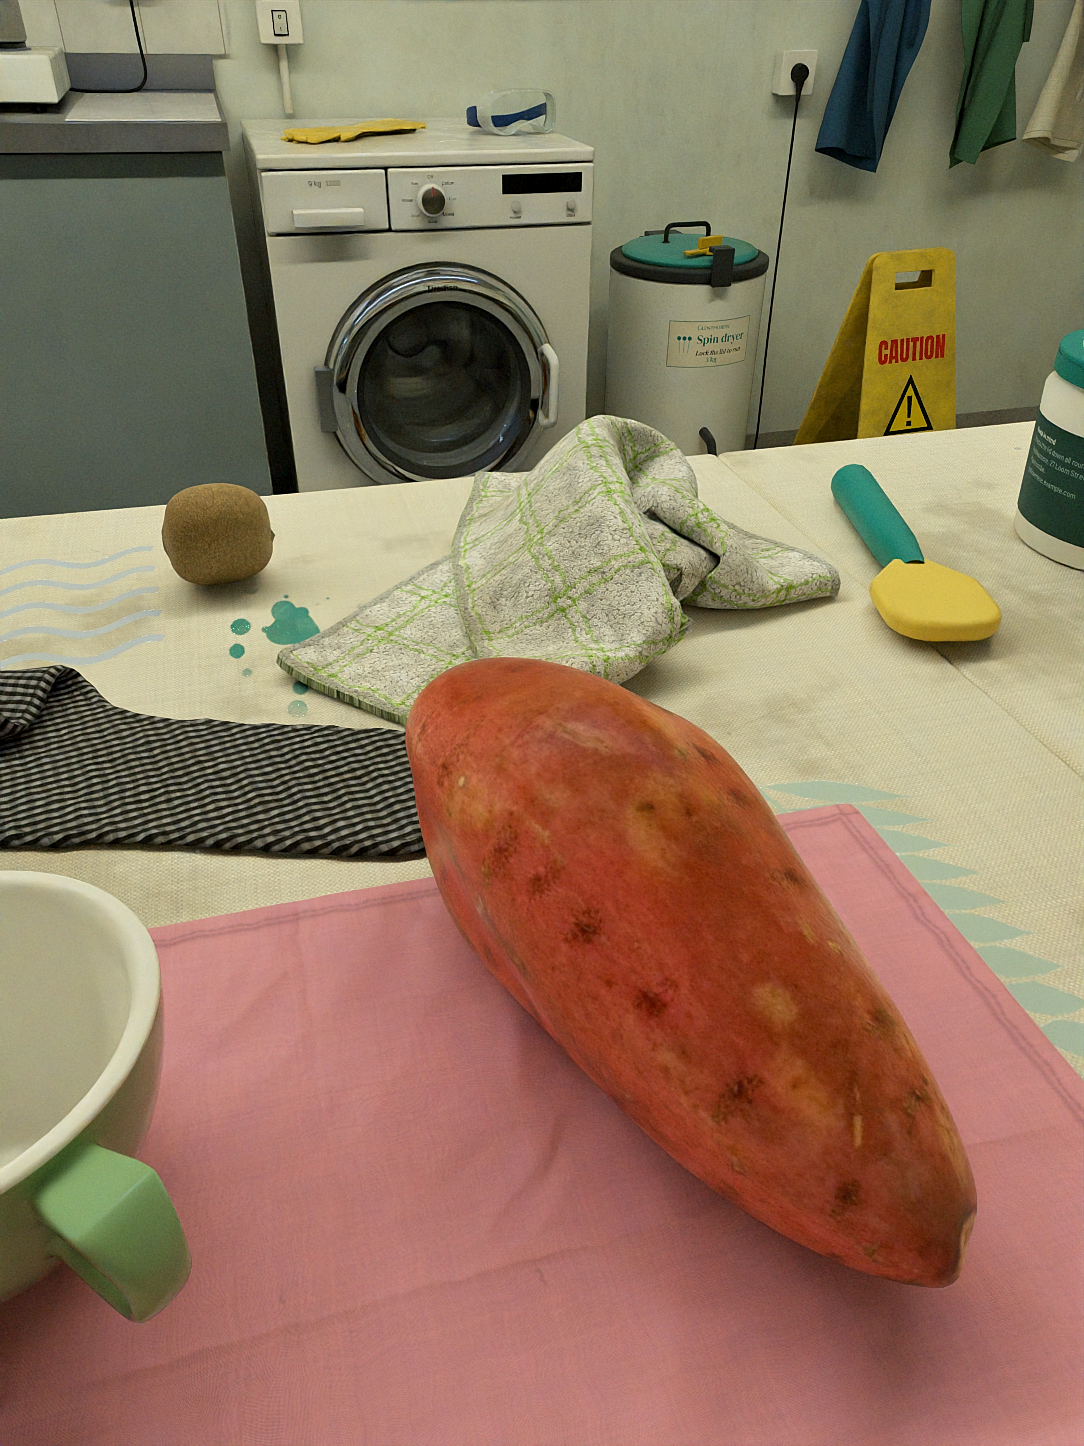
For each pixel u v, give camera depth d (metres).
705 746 0.275
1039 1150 0.267
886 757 0.403
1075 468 0.513
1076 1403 0.221
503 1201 0.254
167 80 2.189
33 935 0.261
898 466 0.648
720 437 2.488
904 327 2.410
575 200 1.984
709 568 0.488
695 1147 0.230
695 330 2.329
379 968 0.313
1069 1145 0.268
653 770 0.251
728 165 2.580
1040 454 0.534
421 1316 0.232
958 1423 0.217
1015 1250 0.246
